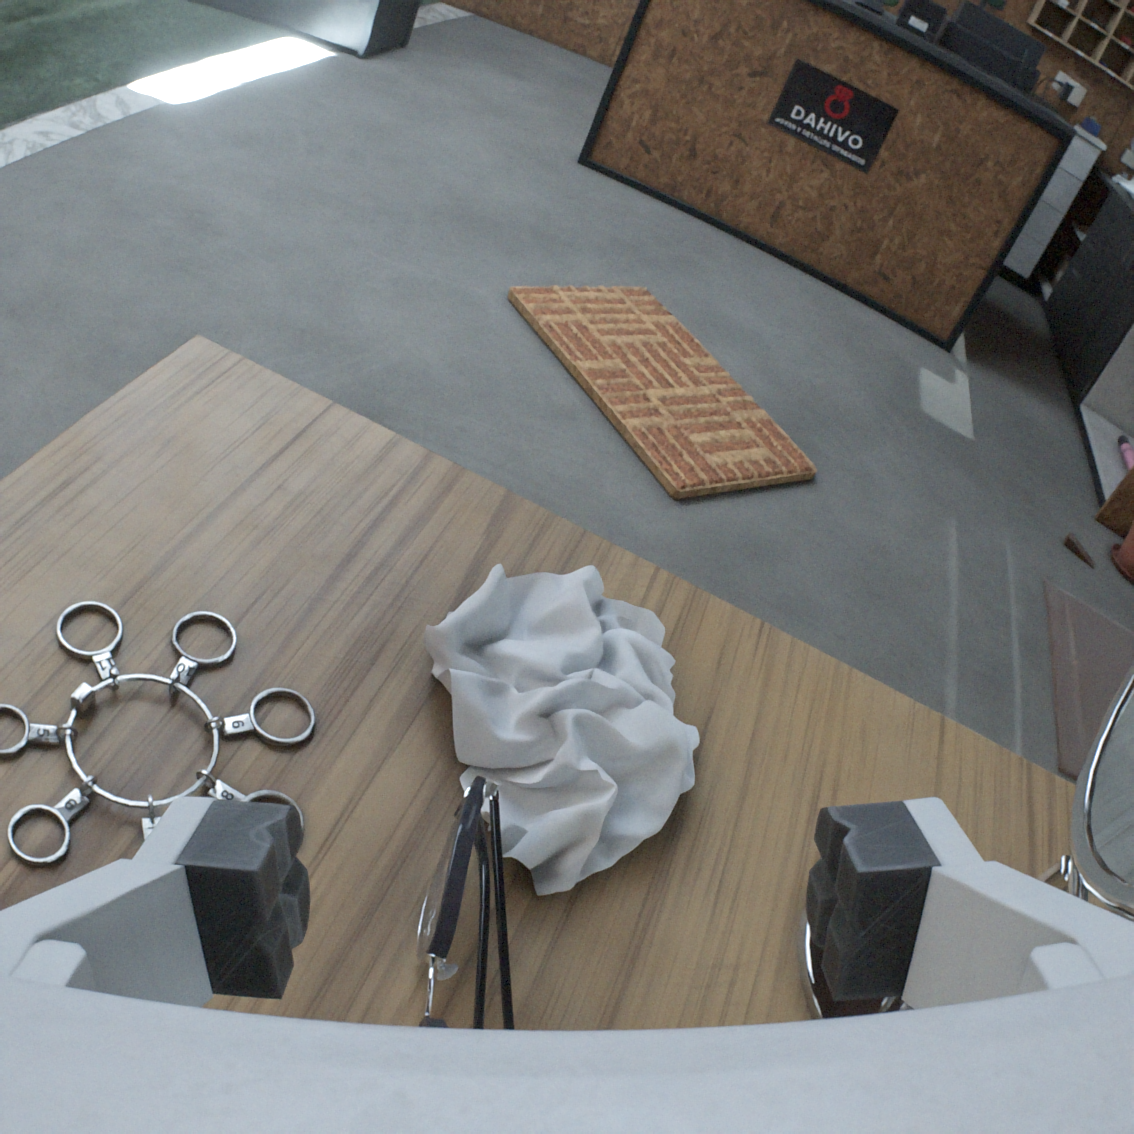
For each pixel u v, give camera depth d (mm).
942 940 92
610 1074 56
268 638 336
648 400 2255
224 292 2090
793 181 3156
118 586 329
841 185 3103
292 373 1955
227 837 100
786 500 2206
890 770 388
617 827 315
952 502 2486
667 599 419
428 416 1994
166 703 303
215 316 2014
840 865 100
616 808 321
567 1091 55
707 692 387
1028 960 75
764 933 313
